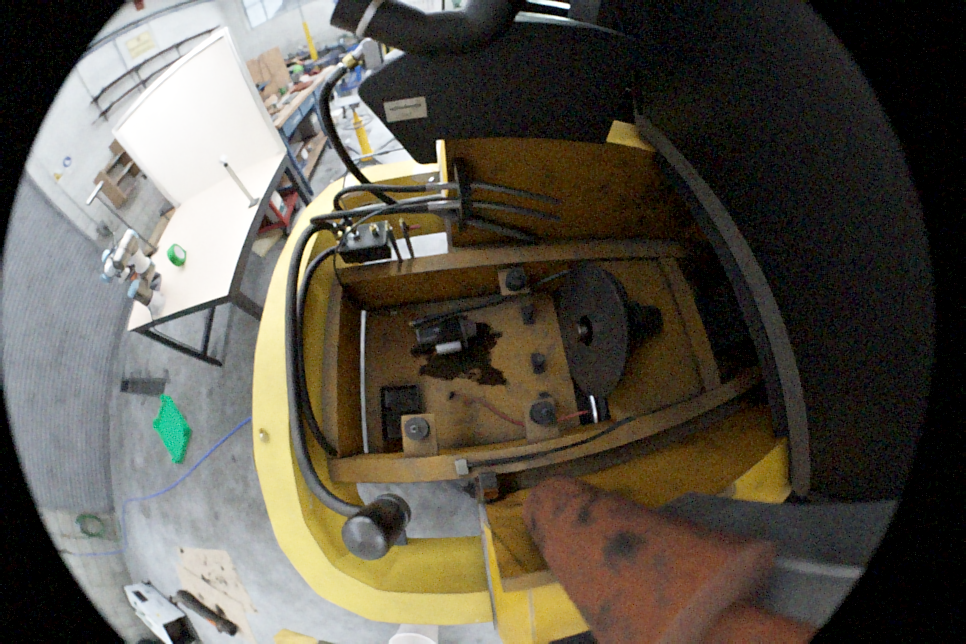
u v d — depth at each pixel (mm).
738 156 289
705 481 335
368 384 1046
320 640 726
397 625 878
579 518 246
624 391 799
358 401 955
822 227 139
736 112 221
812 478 158
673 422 726
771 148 186
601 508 240
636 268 994
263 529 1081
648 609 75
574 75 379
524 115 486
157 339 915
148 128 478
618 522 192
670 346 856
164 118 513
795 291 251
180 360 1525
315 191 2220
